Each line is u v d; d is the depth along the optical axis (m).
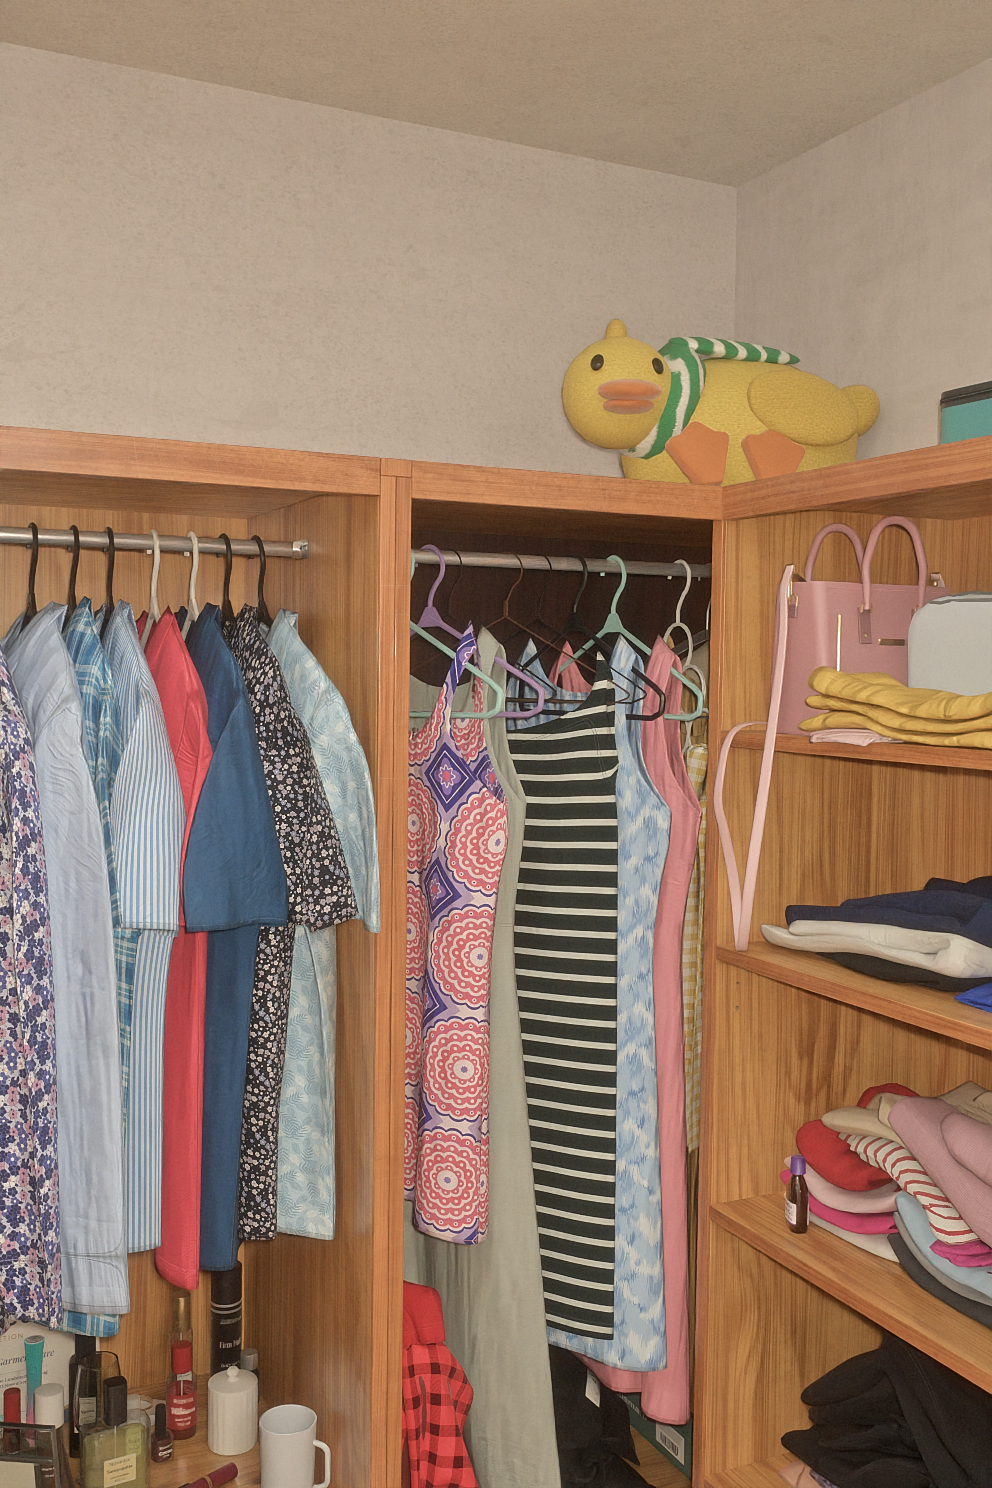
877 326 2.106
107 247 1.967
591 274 2.305
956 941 1.498
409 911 1.867
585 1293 1.923
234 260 2.046
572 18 1.803
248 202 2.051
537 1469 1.835
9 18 1.825
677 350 1.906
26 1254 1.458
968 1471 1.523
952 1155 1.545
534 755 1.935
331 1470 1.769
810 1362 1.921
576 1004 1.913
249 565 2.056
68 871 1.478
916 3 1.750
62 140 1.934
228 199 2.038
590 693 1.882
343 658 1.697
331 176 2.103
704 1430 1.849
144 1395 2.037
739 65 1.935
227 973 1.607
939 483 1.441
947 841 1.973
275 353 2.080
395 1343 1.646
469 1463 1.772
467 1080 1.780
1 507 1.914
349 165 2.115
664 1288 1.918
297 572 1.854
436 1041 1.795
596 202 2.302
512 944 1.835
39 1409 1.774
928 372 2.012
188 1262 1.635
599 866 1.892
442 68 1.958
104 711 1.486
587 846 1.897
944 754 1.443
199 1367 2.101
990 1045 1.391
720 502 1.782
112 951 1.438
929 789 1.960
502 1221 1.840
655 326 2.363
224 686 1.597
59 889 1.483
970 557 1.928
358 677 1.651
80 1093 1.474
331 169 2.103
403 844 1.616
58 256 1.939
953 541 1.955
